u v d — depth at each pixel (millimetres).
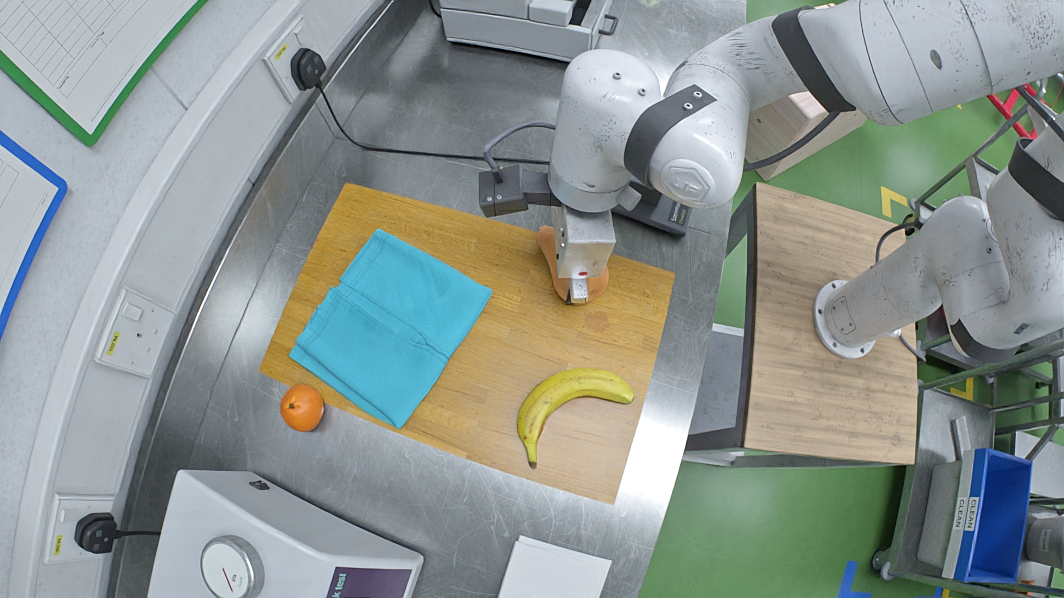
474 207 641
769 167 1596
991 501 958
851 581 1169
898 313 456
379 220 637
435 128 690
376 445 538
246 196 569
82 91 265
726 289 1525
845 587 1164
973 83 156
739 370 1184
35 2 182
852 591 1156
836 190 1660
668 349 570
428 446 537
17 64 191
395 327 570
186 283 452
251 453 532
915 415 558
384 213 640
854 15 187
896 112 199
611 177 369
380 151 679
